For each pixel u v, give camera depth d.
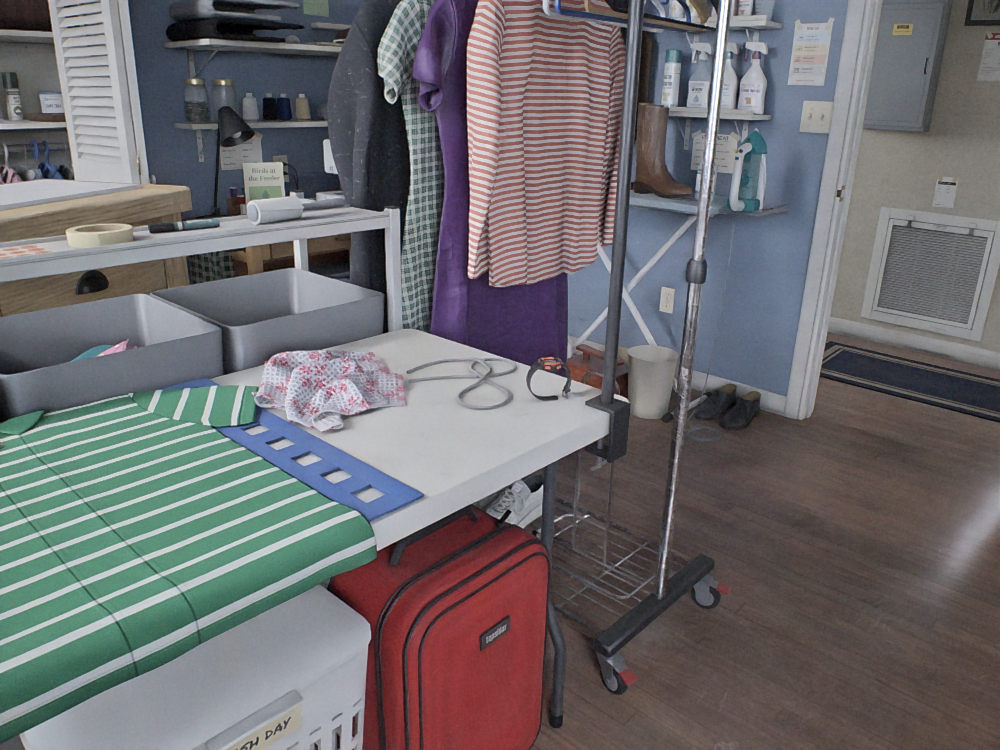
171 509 0.916
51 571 0.788
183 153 2.922
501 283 1.654
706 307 3.295
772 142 2.918
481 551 1.226
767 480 2.612
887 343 4.143
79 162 2.657
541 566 1.277
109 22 2.280
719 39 1.337
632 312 3.221
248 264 2.745
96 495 0.940
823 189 2.815
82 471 0.999
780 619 1.905
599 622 1.882
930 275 3.922
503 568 1.209
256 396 1.224
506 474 1.091
